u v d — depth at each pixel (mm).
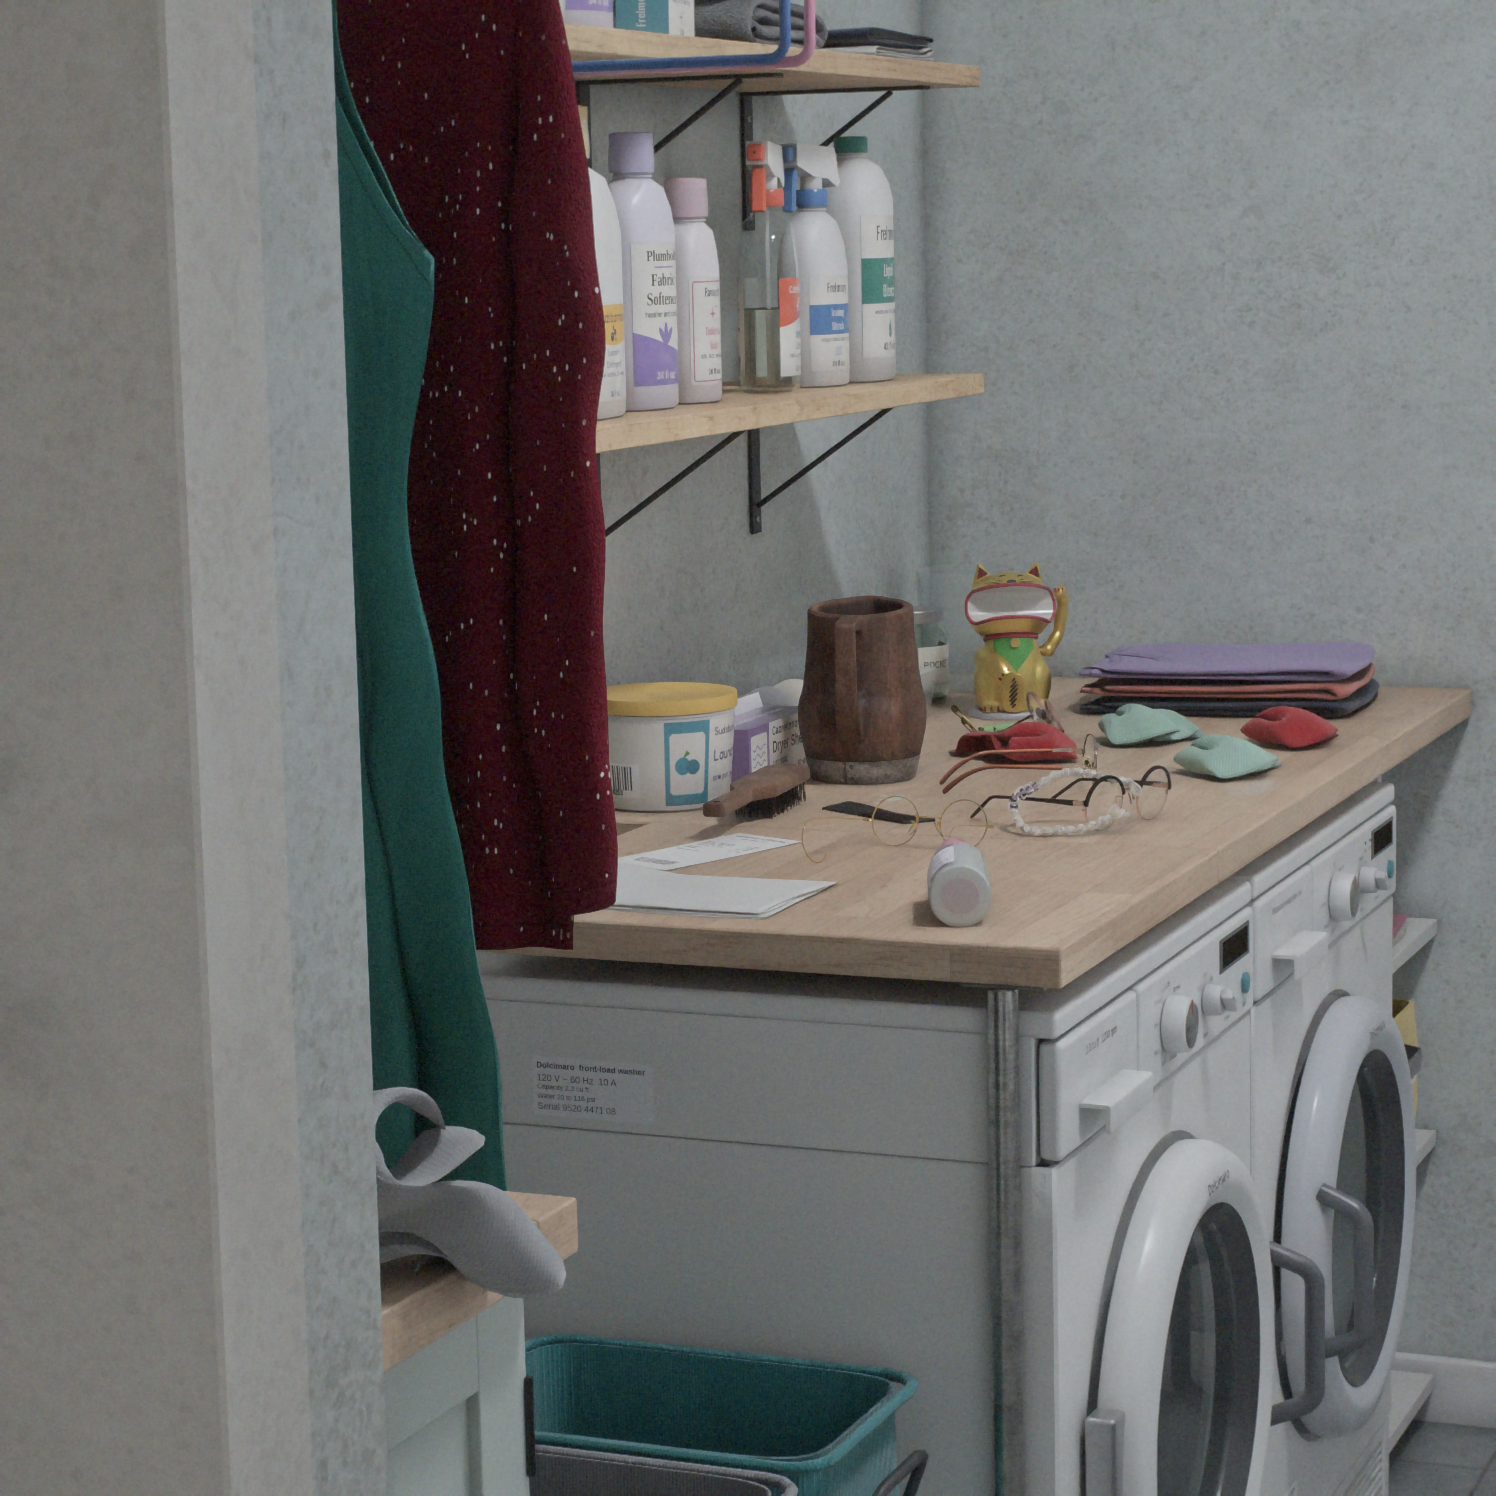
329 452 1328
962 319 4393
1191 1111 3158
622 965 2995
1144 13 4252
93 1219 1292
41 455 1255
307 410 1312
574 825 2301
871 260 3697
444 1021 2216
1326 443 4240
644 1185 2935
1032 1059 2788
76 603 1258
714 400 3354
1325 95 4183
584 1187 2957
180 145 1225
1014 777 3610
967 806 3436
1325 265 4211
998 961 2775
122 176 1226
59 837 1274
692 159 3733
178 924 1260
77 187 1234
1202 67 4234
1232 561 4305
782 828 3336
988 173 4354
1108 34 4272
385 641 2183
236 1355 1288
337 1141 1352
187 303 1233
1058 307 4344
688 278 3311
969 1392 2849
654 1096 2920
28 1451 1318
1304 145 4201
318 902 1332
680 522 3736
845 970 2827
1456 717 4133
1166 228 4279
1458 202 4141
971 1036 2805
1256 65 4209
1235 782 3546
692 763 3432
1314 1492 3648
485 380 2287
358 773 1357
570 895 2311
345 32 2285
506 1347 2060
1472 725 4221
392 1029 2220
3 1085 1299
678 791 3433
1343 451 4234
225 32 1250
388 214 2142
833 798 3502
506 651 2315
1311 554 4266
